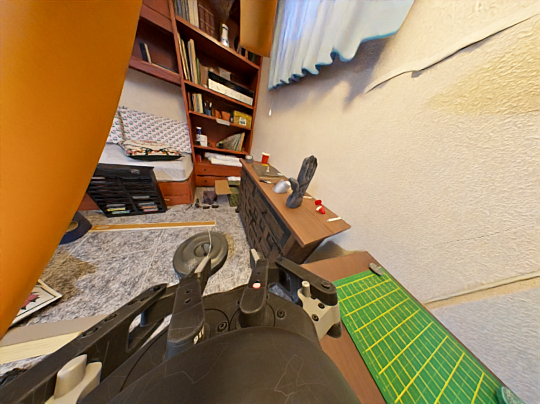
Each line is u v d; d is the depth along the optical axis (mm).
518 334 243
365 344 221
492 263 281
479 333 280
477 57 283
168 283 733
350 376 186
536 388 232
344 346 214
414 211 386
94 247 800
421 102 361
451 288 333
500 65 262
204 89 1215
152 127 1336
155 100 1350
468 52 292
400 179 410
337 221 551
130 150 952
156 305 70
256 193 795
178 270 710
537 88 234
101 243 830
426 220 365
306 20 606
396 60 402
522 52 243
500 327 258
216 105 1605
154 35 1103
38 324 503
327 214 587
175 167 1149
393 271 440
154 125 1341
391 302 304
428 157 355
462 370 223
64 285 622
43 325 503
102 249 801
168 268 801
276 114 1117
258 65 1317
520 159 250
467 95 297
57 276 643
